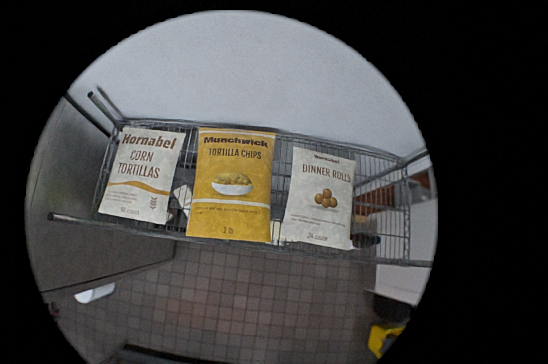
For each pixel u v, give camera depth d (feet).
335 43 1.005
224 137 1.909
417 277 4.517
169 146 1.976
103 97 1.851
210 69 1.442
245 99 1.760
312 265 7.186
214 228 1.799
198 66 1.420
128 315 6.872
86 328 6.746
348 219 1.821
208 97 1.791
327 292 7.026
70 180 2.062
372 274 6.604
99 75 1.501
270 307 6.951
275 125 2.110
